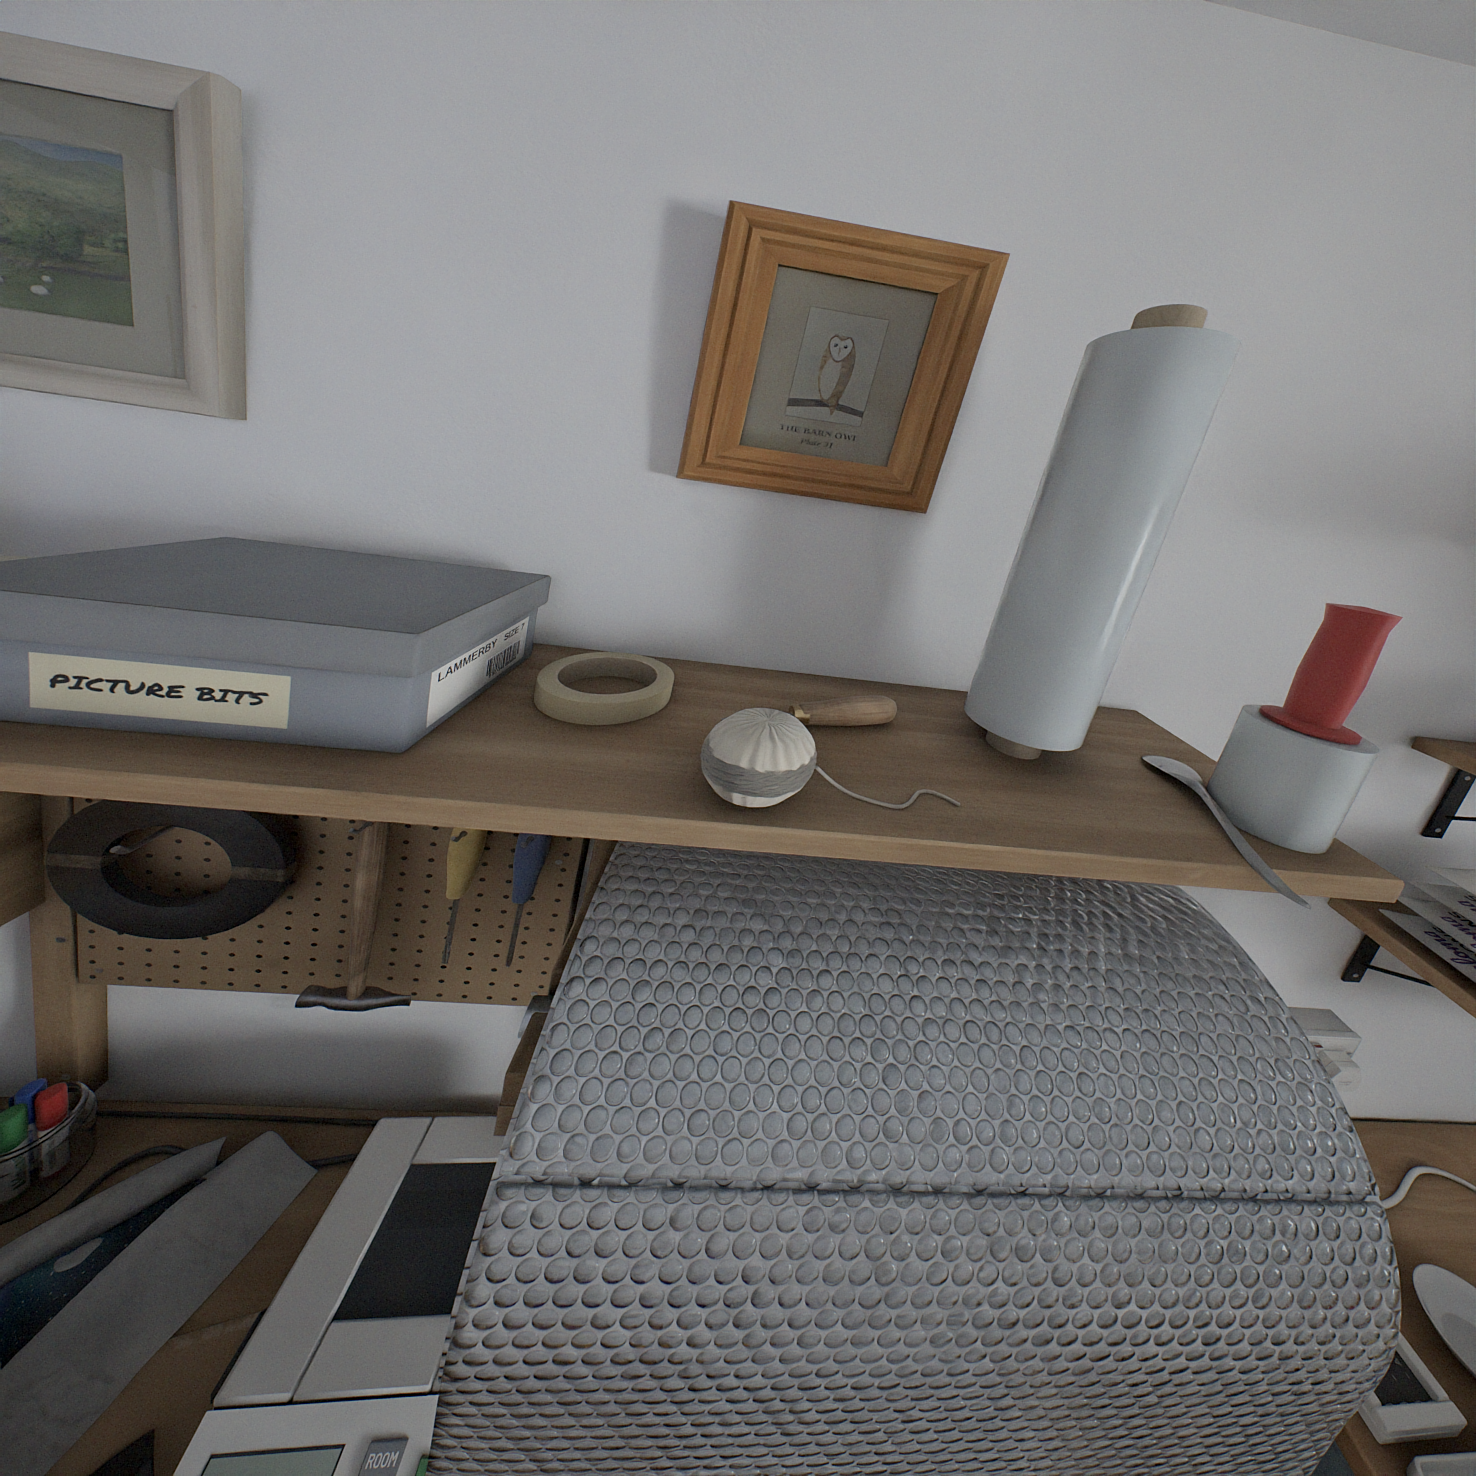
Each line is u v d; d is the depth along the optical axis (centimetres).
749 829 28.3
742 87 41.7
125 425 44.3
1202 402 33.2
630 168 42.4
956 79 42.5
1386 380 50.0
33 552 46.0
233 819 45.9
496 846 51.1
